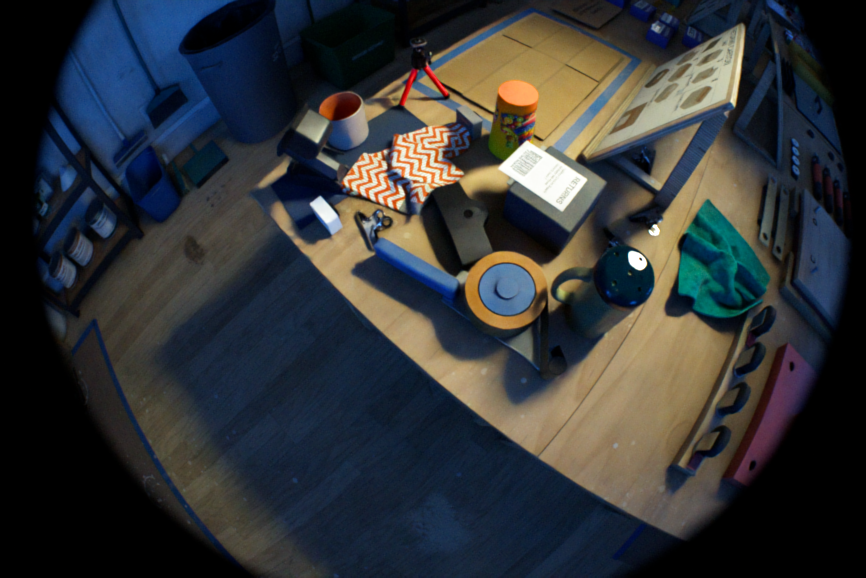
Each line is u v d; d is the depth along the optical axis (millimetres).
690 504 320
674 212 600
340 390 1232
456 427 1160
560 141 688
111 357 1196
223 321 1359
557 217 512
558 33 894
